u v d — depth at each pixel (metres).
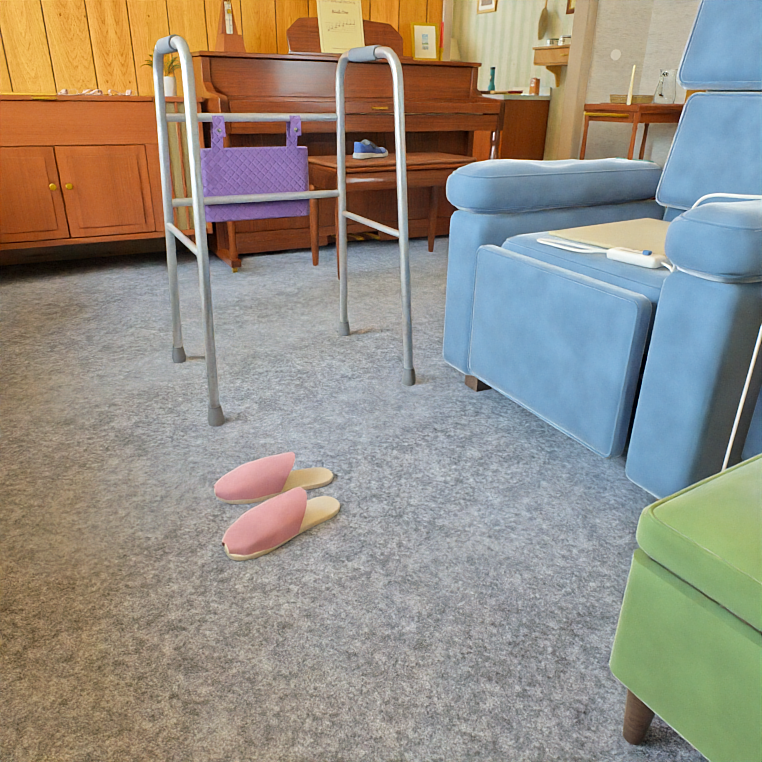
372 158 2.839
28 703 0.868
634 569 0.724
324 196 1.955
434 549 1.174
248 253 3.287
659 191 1.734
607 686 0.907
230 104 2.610
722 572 0.619
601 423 1.258
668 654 0.706
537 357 1.394
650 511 0.695
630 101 3.700
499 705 0.876
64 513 1.256
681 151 1.668
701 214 1.014
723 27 1.552
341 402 1.725
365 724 0.847
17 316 2.329
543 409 1.407
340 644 0.969
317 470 1.391
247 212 1.883
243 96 2.820
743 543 0.631
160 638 0.974
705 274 1.023
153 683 0.900
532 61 5.223
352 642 0.973
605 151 4.439
